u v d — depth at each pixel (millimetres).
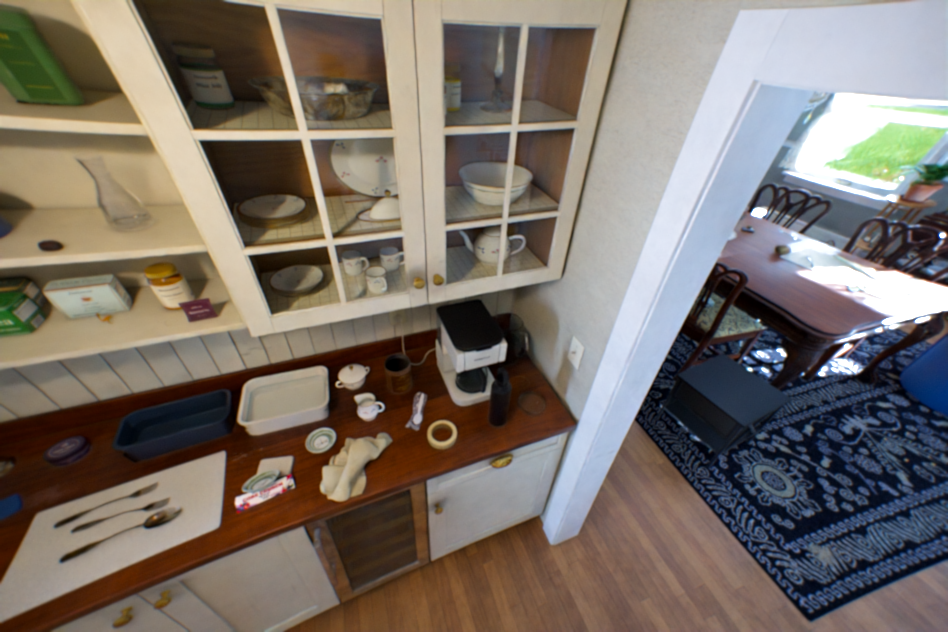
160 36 902
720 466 2399
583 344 1360
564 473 1682
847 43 596
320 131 827
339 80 996
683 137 850
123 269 1142
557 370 1577
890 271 2765
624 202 1042
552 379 1635
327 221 944
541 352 1679
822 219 4664
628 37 940
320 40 987
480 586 1850
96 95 891
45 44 771
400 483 1268
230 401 1377
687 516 2159
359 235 1002
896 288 2595
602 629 1766
